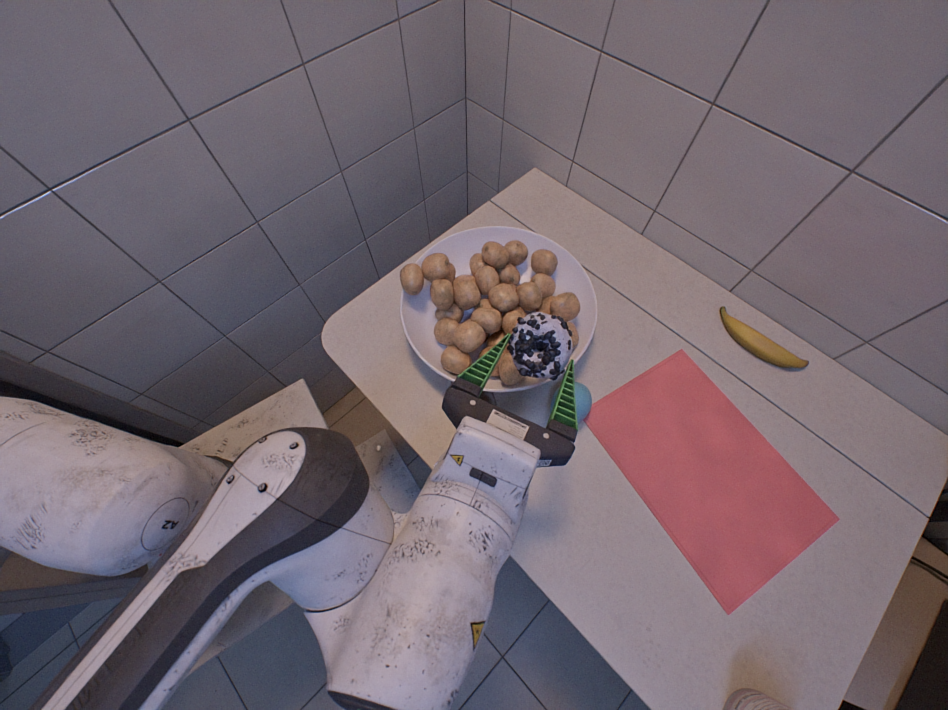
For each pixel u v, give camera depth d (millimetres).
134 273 629
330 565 251
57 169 481
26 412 322
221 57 525
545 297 667
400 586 245
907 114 411
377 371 652
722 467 571
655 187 688
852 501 547
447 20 727
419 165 929
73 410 714
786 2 423
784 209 559
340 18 597
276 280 849
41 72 419
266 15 529
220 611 210
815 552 520
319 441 259
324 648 255
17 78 409
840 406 610
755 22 453
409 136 847
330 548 246
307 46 591
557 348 446
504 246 681
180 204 611
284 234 786
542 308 642
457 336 575
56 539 266
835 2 397
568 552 527
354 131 745
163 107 516
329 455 253
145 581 218
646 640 481
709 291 711
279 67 583
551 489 564
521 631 1094
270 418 696
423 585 243
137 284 644
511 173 942
